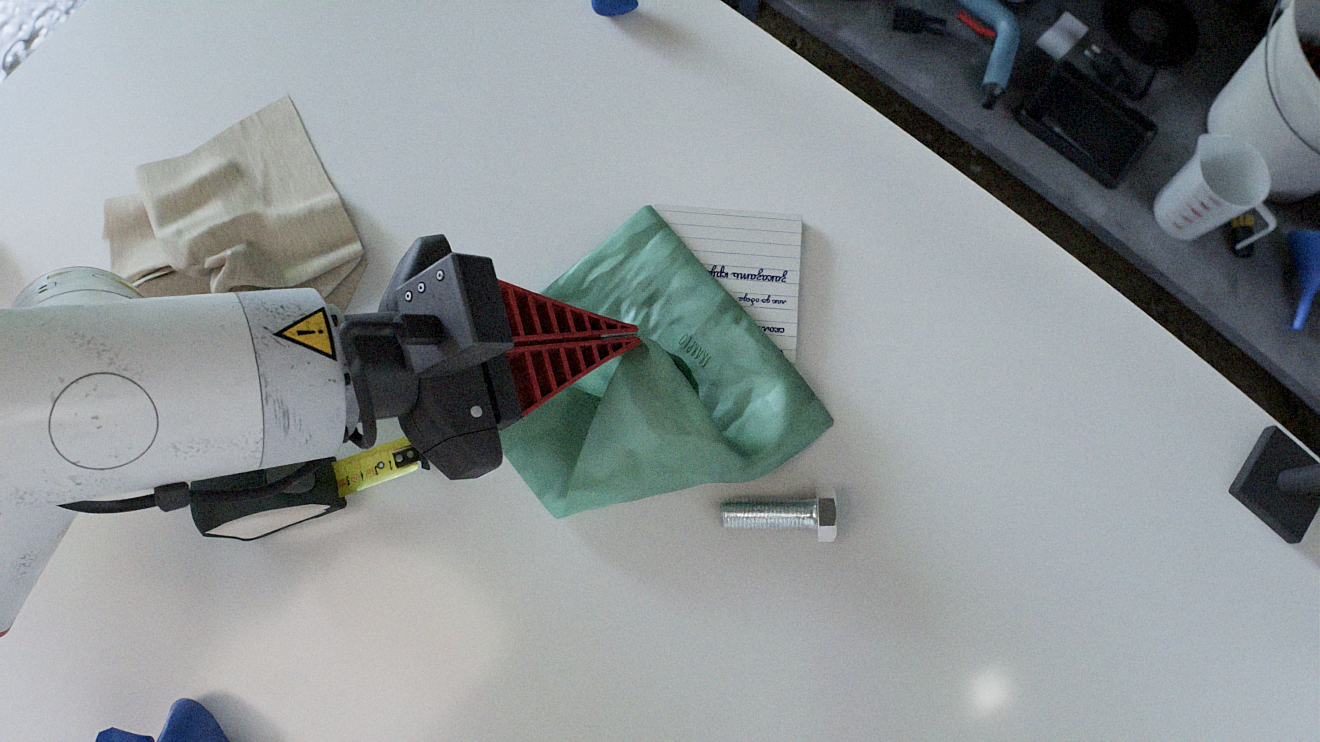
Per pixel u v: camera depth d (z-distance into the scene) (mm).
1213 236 1146
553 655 474
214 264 492
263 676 467
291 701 464
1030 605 484
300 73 572
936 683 472
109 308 278
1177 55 1218
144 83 571
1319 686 471
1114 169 1166
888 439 509
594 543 490
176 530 488
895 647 477
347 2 589
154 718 458
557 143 559
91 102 567
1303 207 1163
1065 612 483
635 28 584
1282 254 1142
